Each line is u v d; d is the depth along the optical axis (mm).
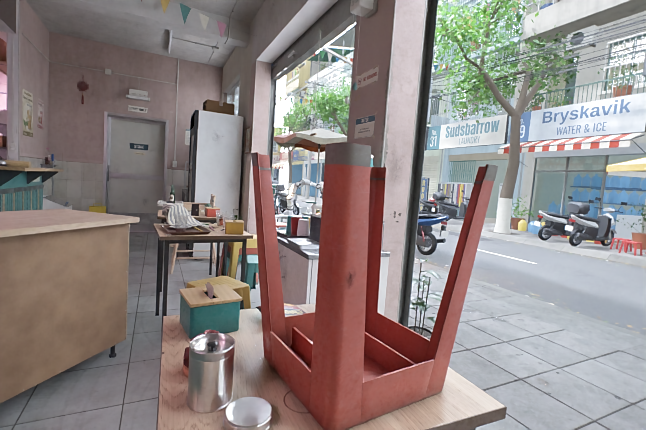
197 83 6370
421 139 1953
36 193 3472
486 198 630
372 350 764
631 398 2000
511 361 2349
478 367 2234
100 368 1919
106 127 5815
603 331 3029
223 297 872
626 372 2312
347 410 545
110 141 5963
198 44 5463
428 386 648
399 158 1860
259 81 4300
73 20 4902
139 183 6228
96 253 1820
